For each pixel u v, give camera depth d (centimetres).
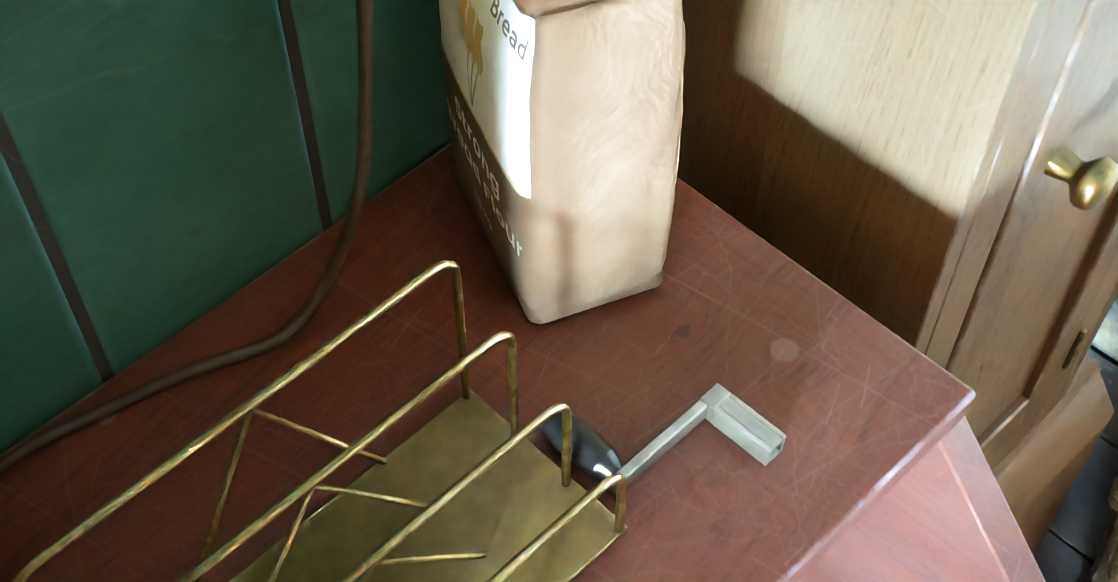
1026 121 72.8
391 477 63.2
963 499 69.3
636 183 62.5
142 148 60.8
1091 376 132.6
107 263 63.4
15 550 62.4
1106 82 81.3
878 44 71.7
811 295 70.1
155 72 58.9
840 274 84.7
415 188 73.8
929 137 72.9
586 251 64.8
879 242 80.5
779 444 64.7
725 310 69.6
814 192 82.0
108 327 65.9
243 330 68.8
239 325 69.0
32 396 65.2
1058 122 76.1
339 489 55.3
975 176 72.3
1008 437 122.6
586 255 65.1
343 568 60.8
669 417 66.2
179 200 64.3
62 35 54.5
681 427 64.5
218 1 59.0
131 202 62.2
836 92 75.9
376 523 62.0
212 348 68.2
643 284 69.4
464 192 73.0
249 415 53.7
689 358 68.0
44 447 65.2
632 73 57.3
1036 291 100.2
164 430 65.7
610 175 61.3
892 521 75.0
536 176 60.2
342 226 65.3
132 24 56.6
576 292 67.4
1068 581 175.2
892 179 76.7
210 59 60.6
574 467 64.7
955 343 90.3
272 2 61.2
